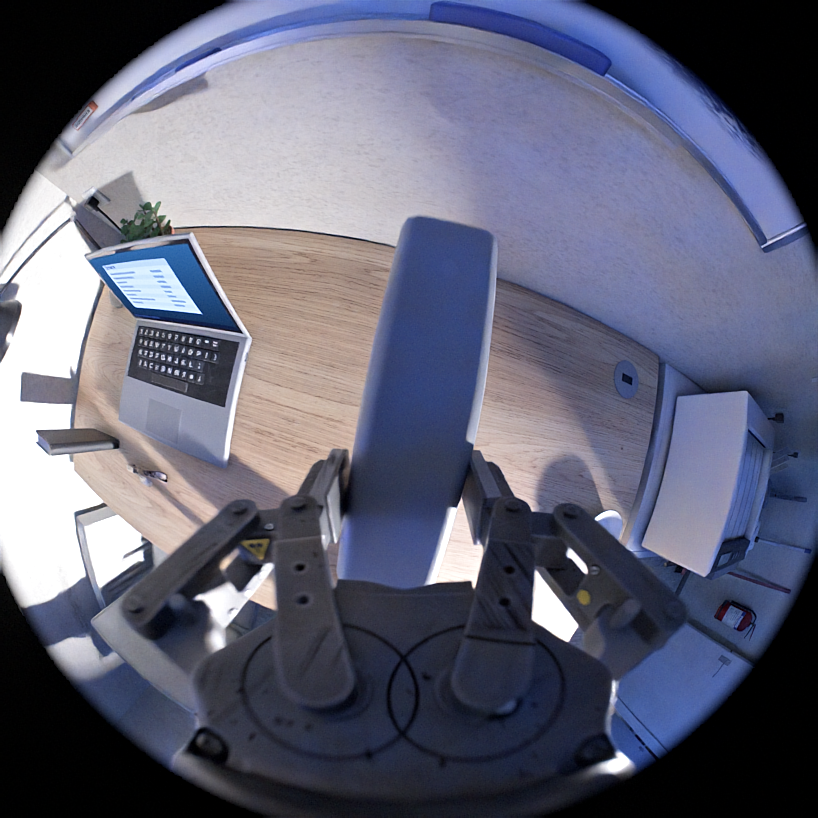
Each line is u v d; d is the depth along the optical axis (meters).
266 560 0.077
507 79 0.110
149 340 0.414
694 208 0.130
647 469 0.481
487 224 0.334
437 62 0.108
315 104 0.169
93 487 0.405
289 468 0.434
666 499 0.427
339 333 0.445
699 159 0.066
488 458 0.447
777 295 0.098
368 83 0.141
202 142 0.199
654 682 0.672
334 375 0.443
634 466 0.459
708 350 0.340
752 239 0.086
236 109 0.155
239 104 0.148
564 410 0.455
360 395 0.443
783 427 0.296
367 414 0.105
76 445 0.279
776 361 0.182
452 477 0.107
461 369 0.106
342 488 0.110
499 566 0.054
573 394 0.457
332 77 0.132
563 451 0.453
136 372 0.410
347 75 0.130
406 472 0.106
